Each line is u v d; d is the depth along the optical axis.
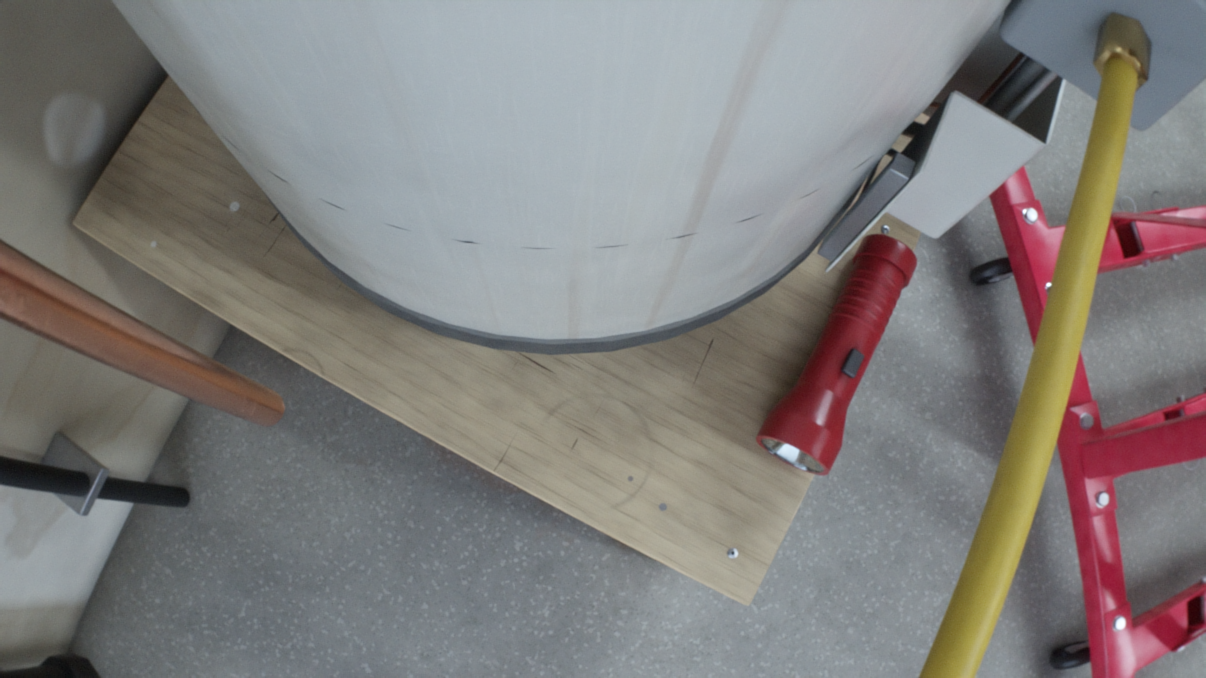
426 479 1.071
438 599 1.039
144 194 0.672
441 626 1.032
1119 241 1.070
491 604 1.039
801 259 0.587
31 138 0.586
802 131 0.302
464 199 0.332
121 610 1.022
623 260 0.407
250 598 1.033
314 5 0.208
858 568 1.055
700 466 0.633
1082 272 0.251
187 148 0.682
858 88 0.279
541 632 1.033
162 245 0.663
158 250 0.662
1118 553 0.935
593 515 0.624
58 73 0.580
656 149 0.288
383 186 0.336
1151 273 1.153
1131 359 1.122
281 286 0.657
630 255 0.401
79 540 0.944
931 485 1.079
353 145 0.301
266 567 1.042
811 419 0.584
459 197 0.331
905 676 1.025
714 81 0.245
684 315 0.556
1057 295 0.251
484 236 0.373
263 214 0.670
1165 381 1.116
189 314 0.987
